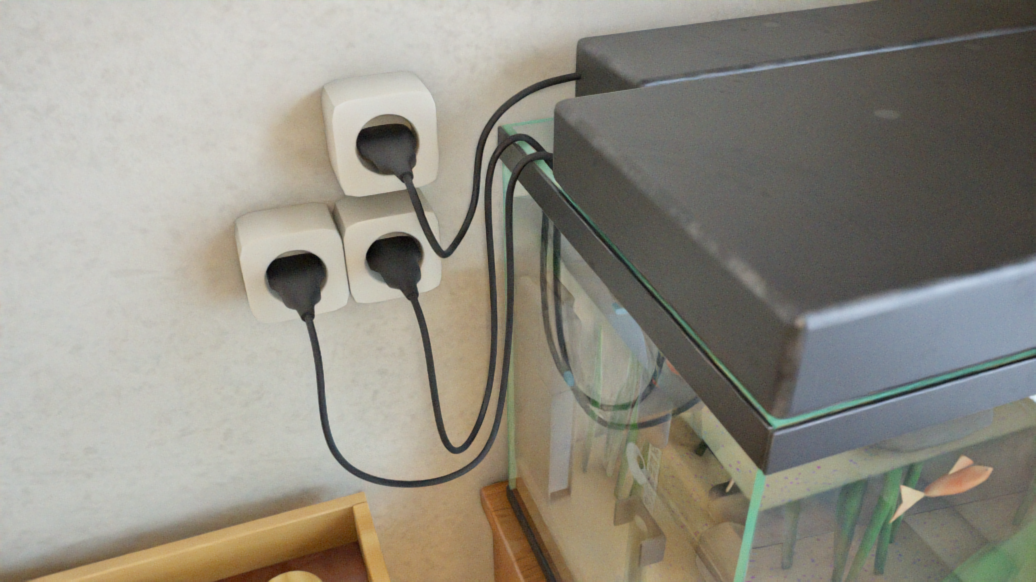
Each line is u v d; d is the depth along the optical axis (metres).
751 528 0.342
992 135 0.399
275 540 0.655
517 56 0.558
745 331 0.310
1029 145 0.389
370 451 0.696
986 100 0.435
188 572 0.641
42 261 0.522
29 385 0.562
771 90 0.451
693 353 0.352
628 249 0.392
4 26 0.450
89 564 0.658
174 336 0.580
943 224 0.330
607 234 0.412
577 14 0.557
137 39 0.475
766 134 0.403
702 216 0.338
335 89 0.513
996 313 0.314
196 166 0.524
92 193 0.511
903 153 0.384
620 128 0.411
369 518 0.652
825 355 0.293
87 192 0.510
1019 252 0.312
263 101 0.517
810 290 0.293
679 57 0.496
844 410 0.316
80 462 0.607
